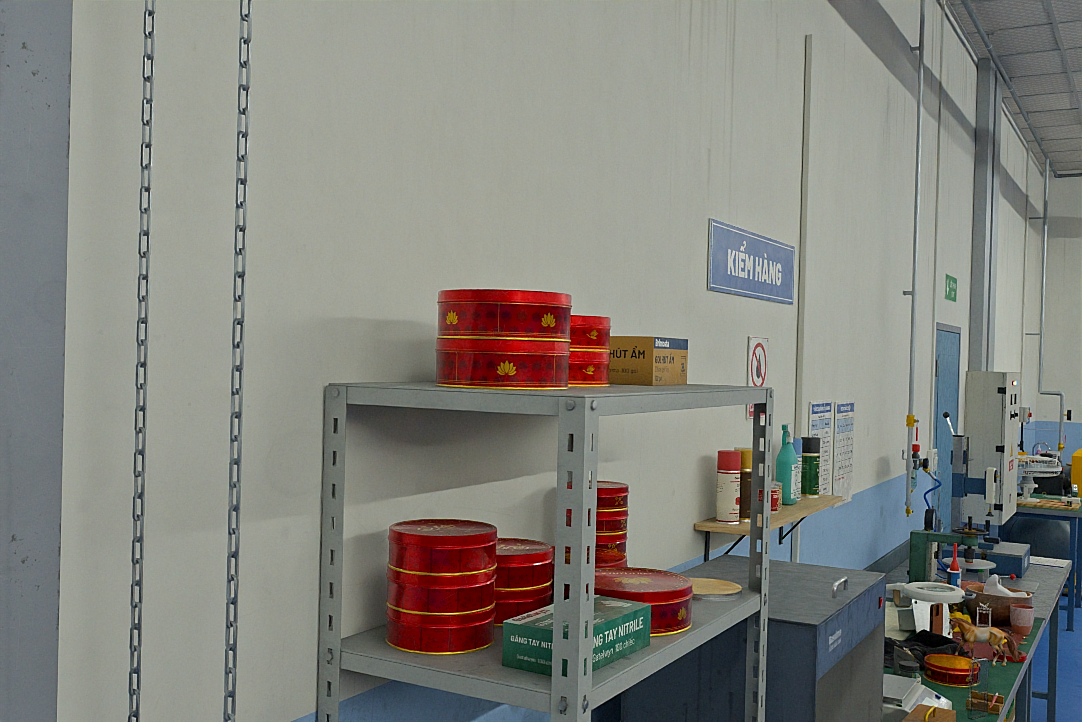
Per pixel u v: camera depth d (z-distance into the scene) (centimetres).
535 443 221.4
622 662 159.2
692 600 201.2
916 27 542.8
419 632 161.1
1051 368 1119.9
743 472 303.7
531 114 216.3
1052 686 554.9
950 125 635.9
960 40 658.1
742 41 322.1
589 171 238.8
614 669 155.6
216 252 145.3
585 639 143.8
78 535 127.9
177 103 138.9
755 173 335.6
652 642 170.8
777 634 215.9
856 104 442.3
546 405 145.1
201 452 144.0
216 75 144.5
